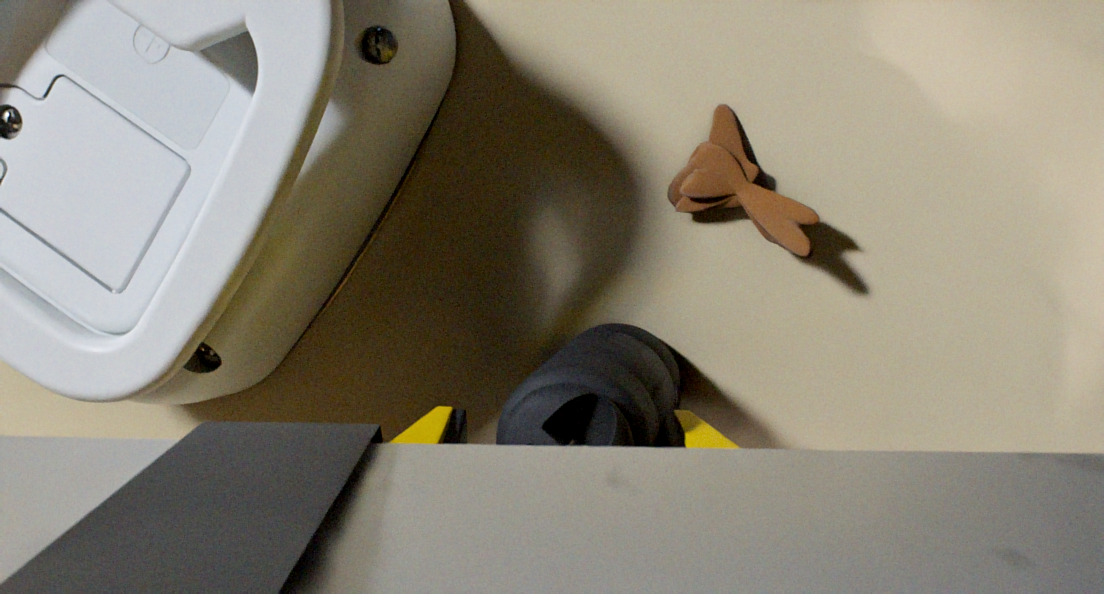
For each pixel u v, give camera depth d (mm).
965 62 192
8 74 192
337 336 218
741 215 202
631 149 204
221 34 175
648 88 202
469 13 207
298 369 220
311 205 189
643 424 166
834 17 195
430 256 213
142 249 190
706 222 203
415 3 195
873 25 194
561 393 162
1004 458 62
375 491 56
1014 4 190
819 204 199
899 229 197
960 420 198
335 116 186
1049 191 192
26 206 193
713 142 199
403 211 213
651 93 202
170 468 56
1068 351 194
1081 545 50
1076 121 190
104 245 191
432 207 212
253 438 62
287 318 205
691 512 54
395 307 215
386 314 215
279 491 52
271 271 192
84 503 54
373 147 193
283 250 191
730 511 54
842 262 199
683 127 202
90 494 55
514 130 207
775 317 202
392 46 188
